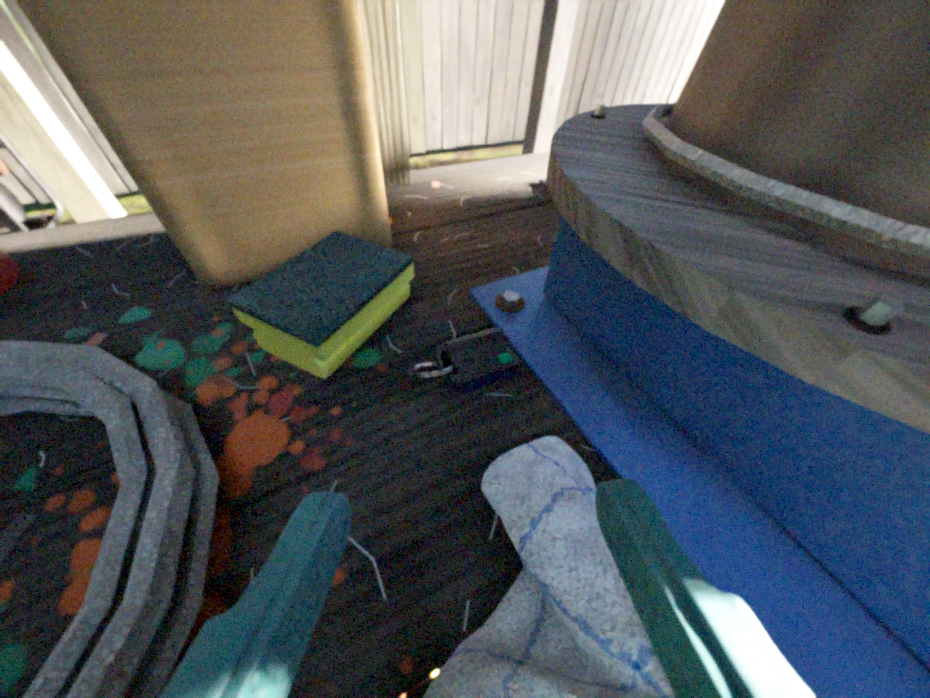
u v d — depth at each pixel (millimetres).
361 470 174
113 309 245
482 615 136
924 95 90
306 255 231
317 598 79
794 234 121
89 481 163
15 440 174
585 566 116
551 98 2110
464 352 216
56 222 1721
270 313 190
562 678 104
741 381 152
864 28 94
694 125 150
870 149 102
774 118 117
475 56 2387
